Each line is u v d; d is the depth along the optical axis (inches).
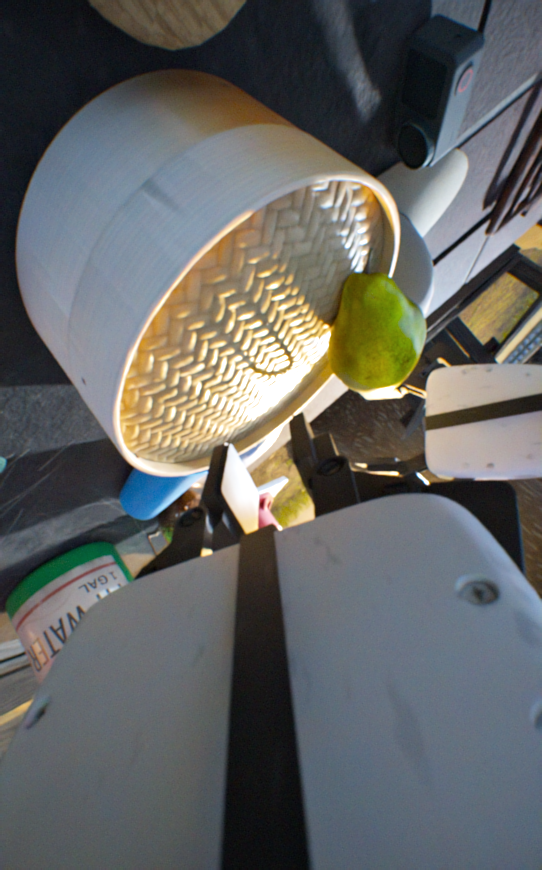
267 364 9.10
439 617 2.08
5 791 2.31
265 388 10.07
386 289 8.31
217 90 6.77
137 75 6.63
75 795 2.03
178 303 6.04
